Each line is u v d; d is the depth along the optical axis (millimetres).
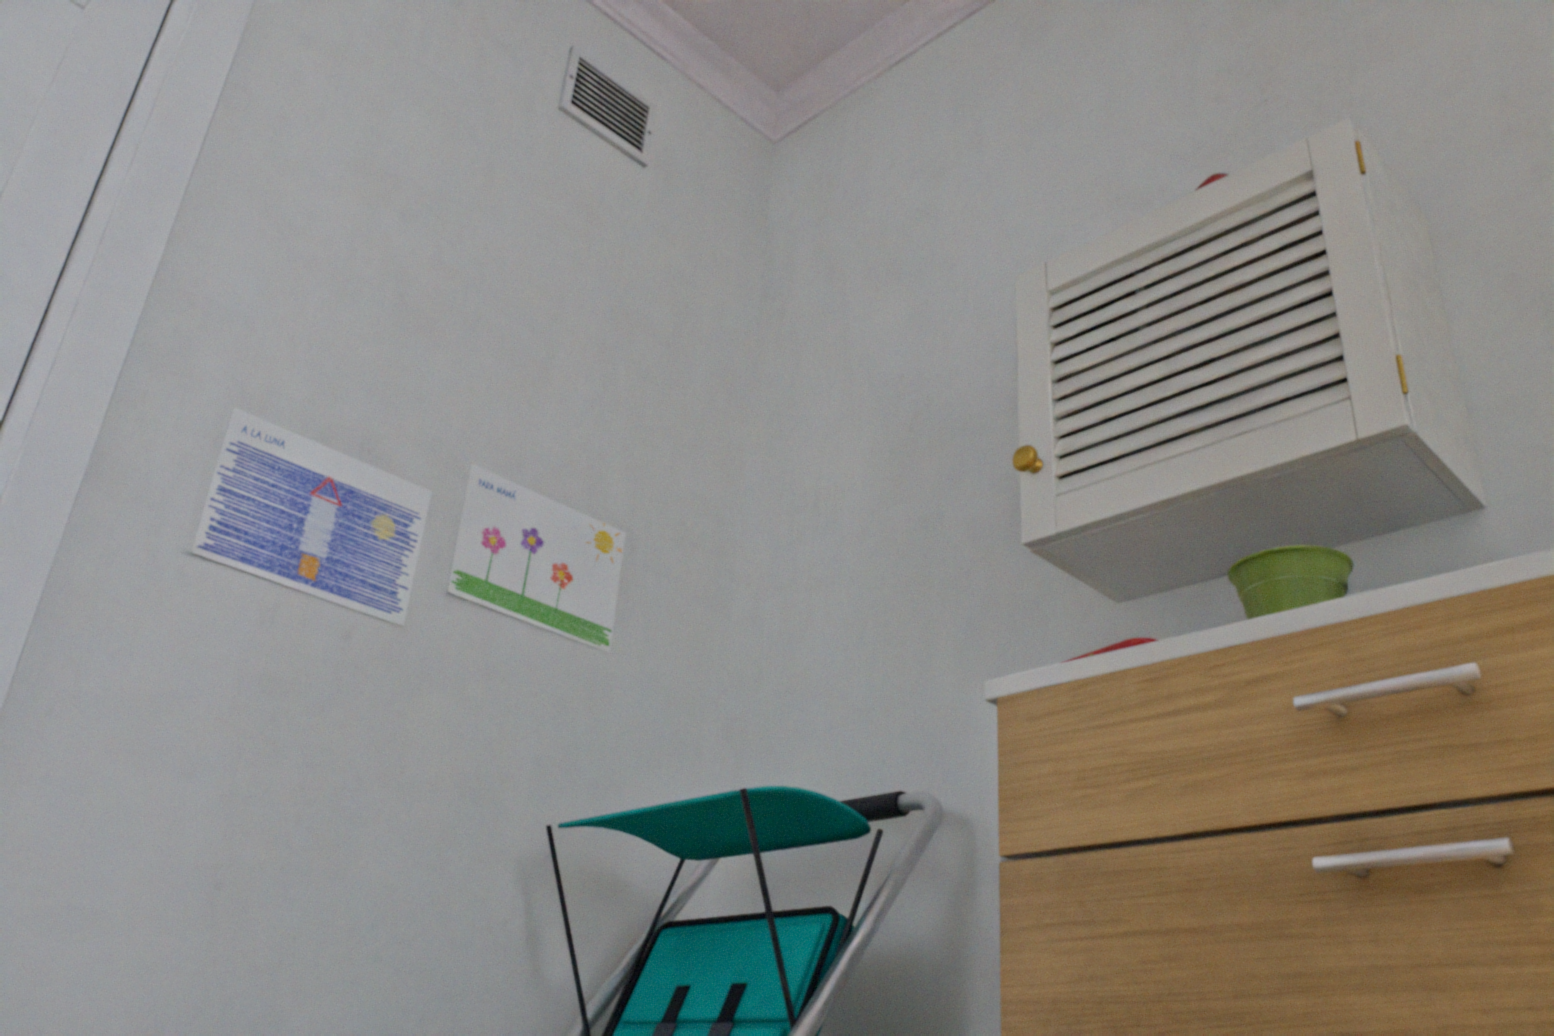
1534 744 888
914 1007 1617
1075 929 1093
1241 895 1000
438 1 2078
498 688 1796
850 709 1895
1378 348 1246
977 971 1570
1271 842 998
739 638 2145
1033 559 1748
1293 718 1022
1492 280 1417
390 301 1845
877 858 1752
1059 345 1668
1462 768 916
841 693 1921
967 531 1857
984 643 1756
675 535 2134
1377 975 906
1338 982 924
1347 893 942
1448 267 1461
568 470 2002
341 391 1744
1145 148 1882
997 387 1922
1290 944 958
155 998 1365
